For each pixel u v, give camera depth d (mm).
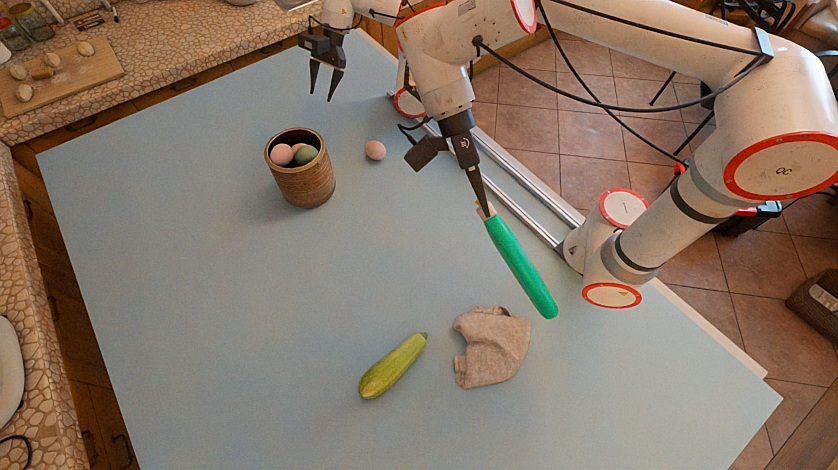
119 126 1370
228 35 1672
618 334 975
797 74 471
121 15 1758
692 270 2070
